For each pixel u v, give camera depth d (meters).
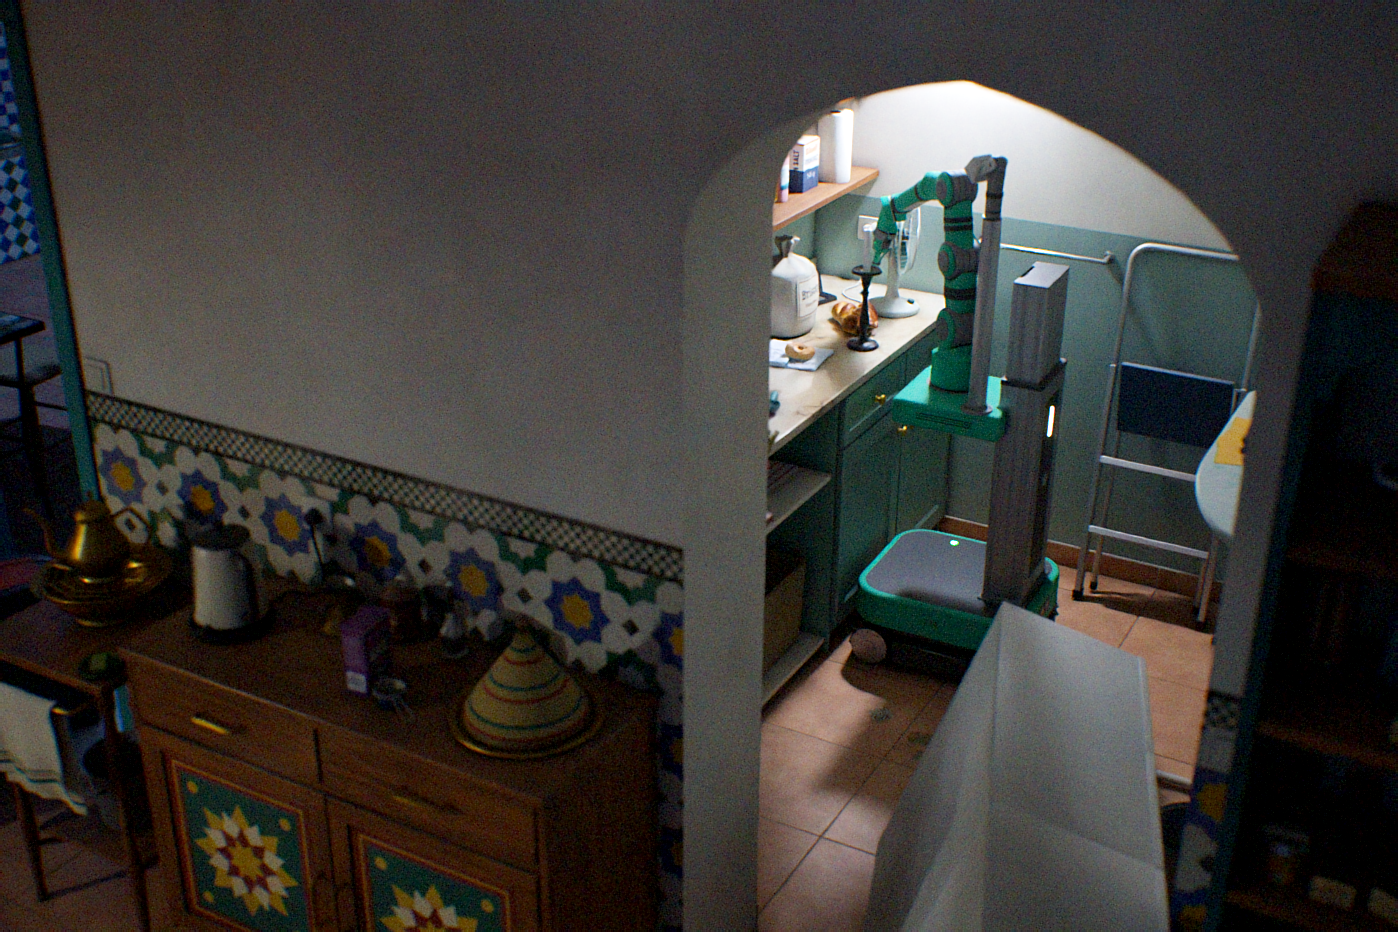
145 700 3.464
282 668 3.353
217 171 3.355
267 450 3.589
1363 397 2.366
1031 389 4.538
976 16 2.453
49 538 3.685
